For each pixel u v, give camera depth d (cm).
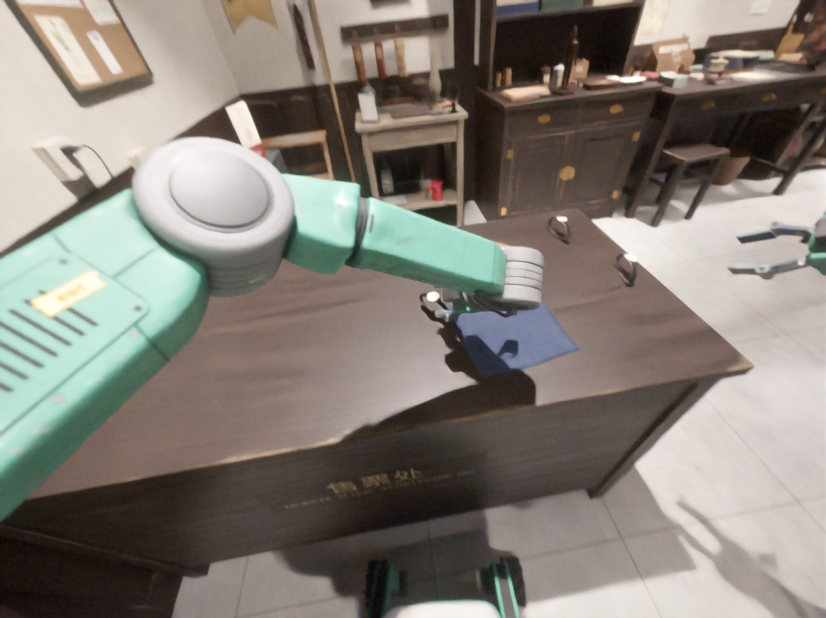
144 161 20.7
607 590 90.6
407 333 65.3
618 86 180.6
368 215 29.8
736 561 92.8
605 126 191.2
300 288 79.3
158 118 123.9
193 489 58.2
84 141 91.3
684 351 56.6
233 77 196.1
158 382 61.4
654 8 203.2
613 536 99.4
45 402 15.8
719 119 258.9
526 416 58.1
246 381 59.8
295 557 102.3
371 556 100.8
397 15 187.9
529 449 70.2
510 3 174.5
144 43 122.8
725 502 103.4
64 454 18.8
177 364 64.4
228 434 52.3
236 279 25.4
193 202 21.0
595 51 212.0
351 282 79.4
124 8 115.3
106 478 48.7
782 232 49.2
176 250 21.2
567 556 96.8
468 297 48.4
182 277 20.6
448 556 99.2
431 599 92.3
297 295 77.4
